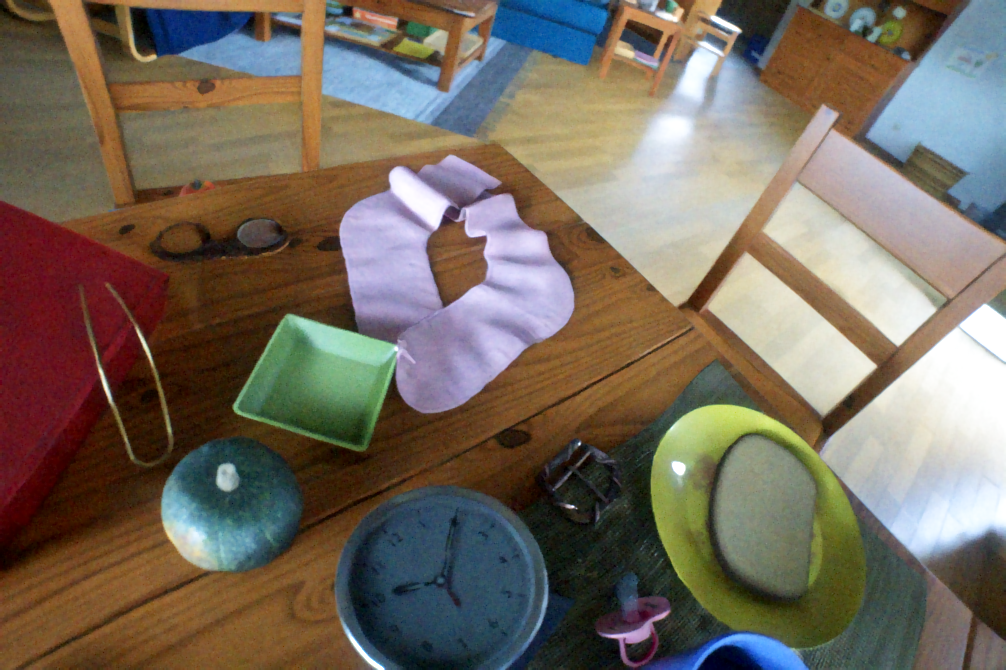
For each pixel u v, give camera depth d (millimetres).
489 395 370
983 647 321
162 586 226
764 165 3039
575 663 255
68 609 208
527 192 571
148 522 244
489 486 321
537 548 253
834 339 1900
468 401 362
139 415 283
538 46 3249
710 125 3255
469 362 380
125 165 749
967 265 642
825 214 2807
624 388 409
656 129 2876
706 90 3900
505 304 432
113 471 256
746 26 6537
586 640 265
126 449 250
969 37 3752
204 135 1728
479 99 2482
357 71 2390
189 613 222
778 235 2384
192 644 214
